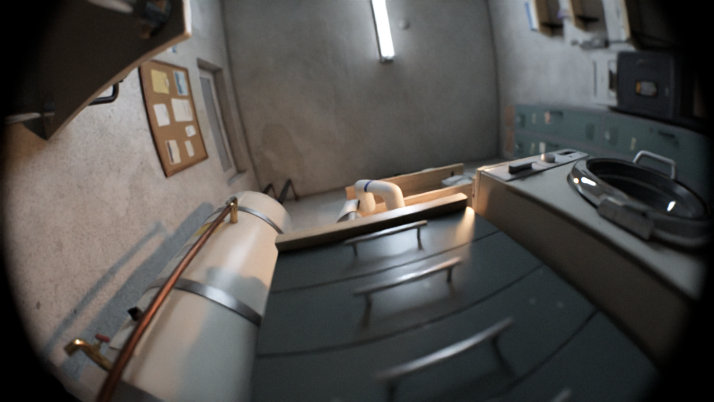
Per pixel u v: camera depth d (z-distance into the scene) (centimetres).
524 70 154.7
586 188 27.5
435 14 160.9
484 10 161.7
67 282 17.2
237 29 138.2
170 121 74.7
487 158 236.4
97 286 26.9
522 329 20.6
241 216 75.2
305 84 172.2
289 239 50.5
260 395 18.2
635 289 11.4
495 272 32.3
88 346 10.0
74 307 16.8
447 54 180.0
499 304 26.0
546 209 31.9
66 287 16.4
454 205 55.4
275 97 171.5
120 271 37.6
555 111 108.1
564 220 27.4
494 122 219.0
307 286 38.5
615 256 16.2
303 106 179.6
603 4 44.6
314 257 47.1
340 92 180.7
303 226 155.4
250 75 158.7
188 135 90.1
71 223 22.7
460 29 169.9
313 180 208.5
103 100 28.3
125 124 46.7
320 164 203.7
